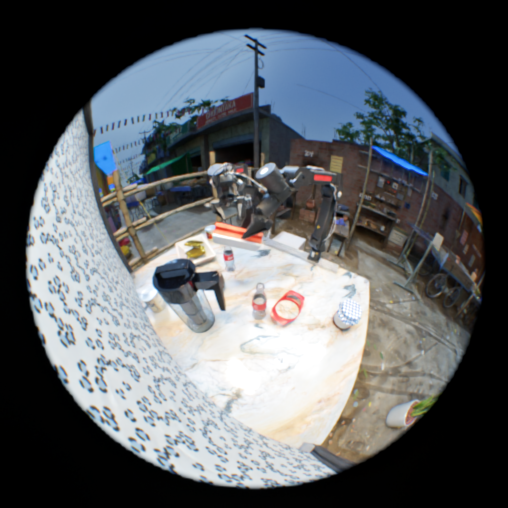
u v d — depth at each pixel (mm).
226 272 655
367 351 837
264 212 364
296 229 2881
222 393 250
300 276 632
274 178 304
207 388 257
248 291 563
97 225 268
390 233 2180
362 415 334
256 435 131
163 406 79
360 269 1812
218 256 760
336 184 433
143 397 65
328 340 374
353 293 529
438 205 952
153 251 1380
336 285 576
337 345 353
